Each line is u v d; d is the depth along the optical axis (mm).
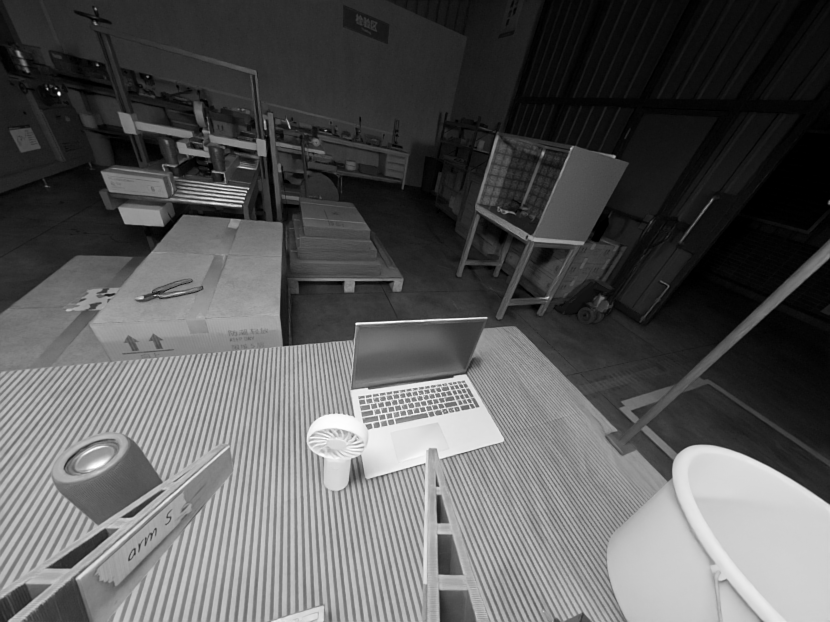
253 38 4959
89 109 4686
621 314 3376
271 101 5519
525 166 2769
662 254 3003
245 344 1026
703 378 2563
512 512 583
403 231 4198
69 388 598
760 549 485
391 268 2698
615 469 723
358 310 2281
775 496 466
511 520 570
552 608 472
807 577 438
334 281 2575
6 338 993
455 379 850
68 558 77
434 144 7136
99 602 76
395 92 6191
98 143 3613
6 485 454
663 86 2910
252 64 5135
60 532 424
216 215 3219
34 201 2601
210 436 579
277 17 4922
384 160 6377
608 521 610
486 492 605
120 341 858
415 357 753
